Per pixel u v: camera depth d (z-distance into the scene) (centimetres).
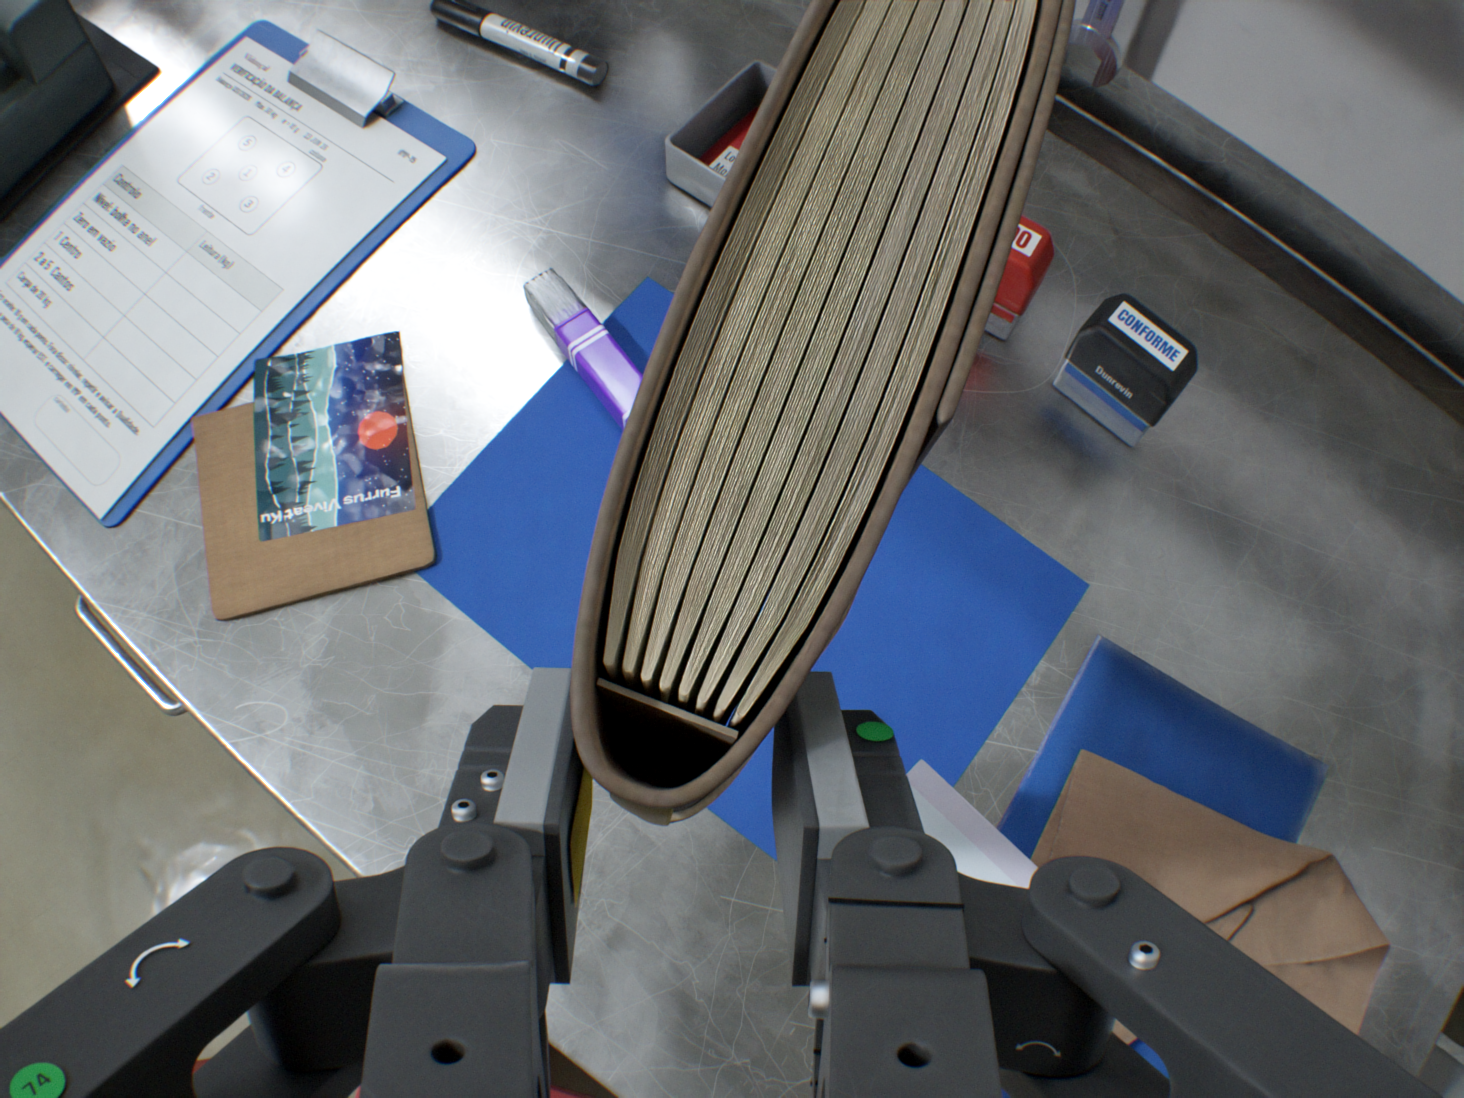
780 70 14.0
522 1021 7.6
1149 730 54.5
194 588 55.1
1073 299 63.7
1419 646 57.0
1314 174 54.5
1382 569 58.6
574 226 63.9
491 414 59.4
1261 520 59.3
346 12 70.1
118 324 60.1
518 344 61.0
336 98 65.6
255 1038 9.7
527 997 7.8
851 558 12.7
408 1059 7.1
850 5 15.0
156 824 131.6
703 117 63.9
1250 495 59.8
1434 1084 90.4
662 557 12.7
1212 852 50.3
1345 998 49.8
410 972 7.9
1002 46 15.8
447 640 54.9
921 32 14.9
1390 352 66.5
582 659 11.8
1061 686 55.5
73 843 129.7
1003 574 57.4
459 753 53.0
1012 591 57.1
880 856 10.2
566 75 68.2
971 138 14.6
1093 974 9.2
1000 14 15.2
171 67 68.2
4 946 123.7
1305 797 53.5
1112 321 54.9
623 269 63.0
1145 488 59.6
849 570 12.3
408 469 57.6
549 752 12.2
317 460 57.5
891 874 10.2
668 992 49.4
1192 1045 8.1
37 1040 7.1
